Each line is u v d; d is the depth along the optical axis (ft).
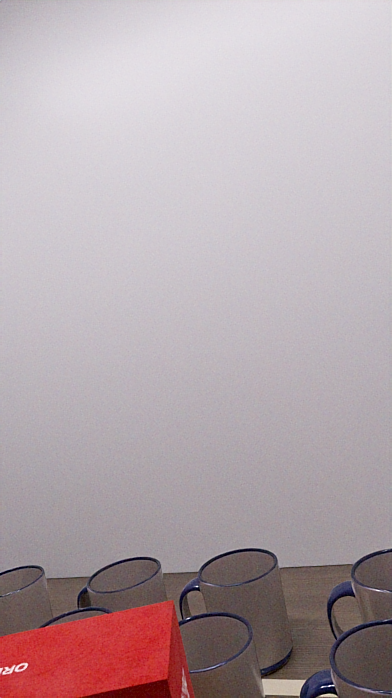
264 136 2.323
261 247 2.368
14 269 2.822
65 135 2.654
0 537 3.004
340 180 2.232
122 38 2.509
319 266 2.290
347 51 2.181
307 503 2.393
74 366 2.746
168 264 2.524
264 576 1.738
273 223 2.341
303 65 2.244
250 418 2.450
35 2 2.650
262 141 2.328
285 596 2.202
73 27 2.590
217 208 2.421
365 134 2.184
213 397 2.503
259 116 2.324
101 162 2.599
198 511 2.577
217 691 1.317
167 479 2.619
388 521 2.280
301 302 2.329
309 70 2.237
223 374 2.477
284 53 2.266
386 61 2.135
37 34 2.661
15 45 2.709
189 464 2.573
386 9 2.119
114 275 2.625
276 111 2.297
